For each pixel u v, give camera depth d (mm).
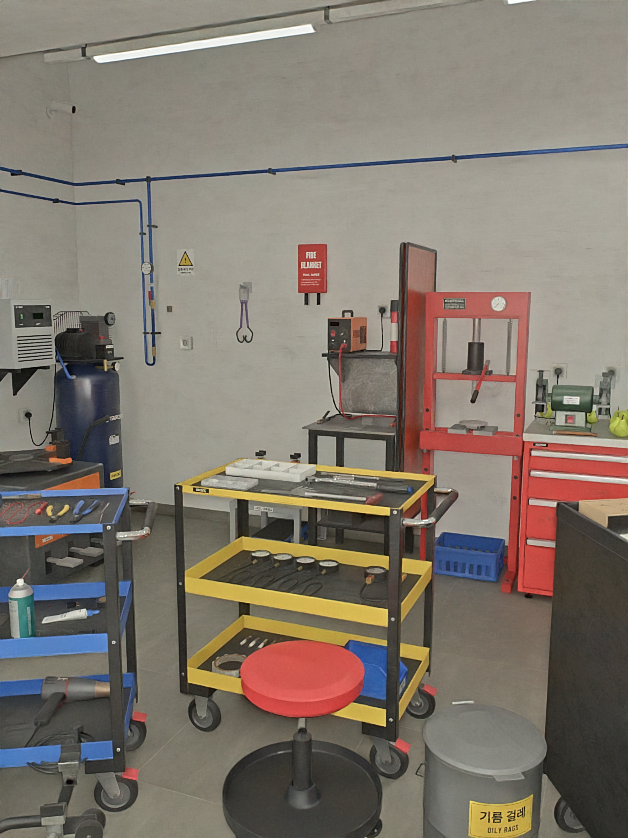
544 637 3279
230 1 2231
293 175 4435
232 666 2598
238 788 2088
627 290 3839
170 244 4822
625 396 3917
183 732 2547
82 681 2364
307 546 2755
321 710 1846
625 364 3895
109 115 4854
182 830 2075
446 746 1819
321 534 4636
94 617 2238
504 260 4049
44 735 2181
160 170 4771
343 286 4418
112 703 2049
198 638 3260
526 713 2671
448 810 1801
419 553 4373
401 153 4175
